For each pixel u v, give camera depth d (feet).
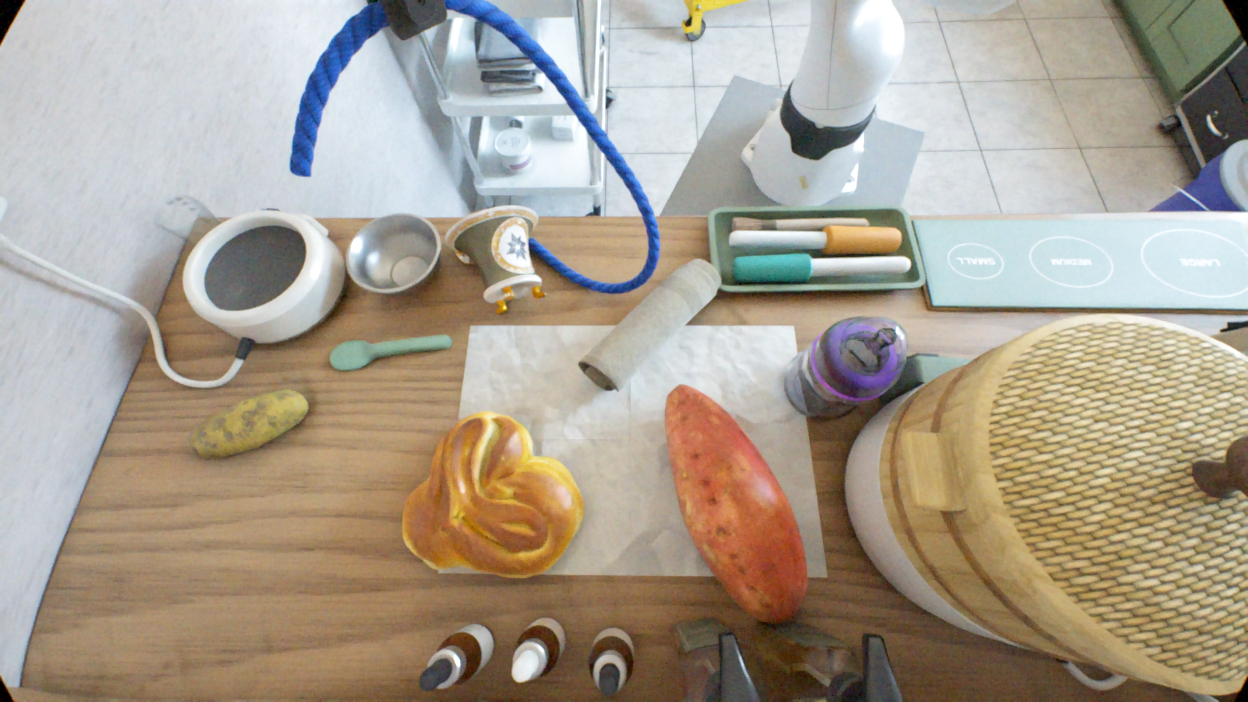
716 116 2.638
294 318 1.497
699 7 6.370
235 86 1.981
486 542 1.223
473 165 4.250
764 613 1.095
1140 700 1.200
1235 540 0.730
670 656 1.246
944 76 5.835
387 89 3.208
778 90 2.700
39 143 1.325
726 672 0.783
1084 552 0.744
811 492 1.388
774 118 2.229
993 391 0.864
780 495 1.140
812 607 1.283
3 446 1.249
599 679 0.959
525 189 4.487
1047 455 0.794
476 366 1.546
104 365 1.491
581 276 1.624
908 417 1.105
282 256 1.553
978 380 0.897
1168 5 5.411
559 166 4.638
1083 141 5.430
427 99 3.844
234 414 1.385
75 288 1.415
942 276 1.614
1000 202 5.155
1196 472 0.758
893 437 1.117
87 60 1.444
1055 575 0.751
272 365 1.561
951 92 5.739
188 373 1.555
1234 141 4.704
